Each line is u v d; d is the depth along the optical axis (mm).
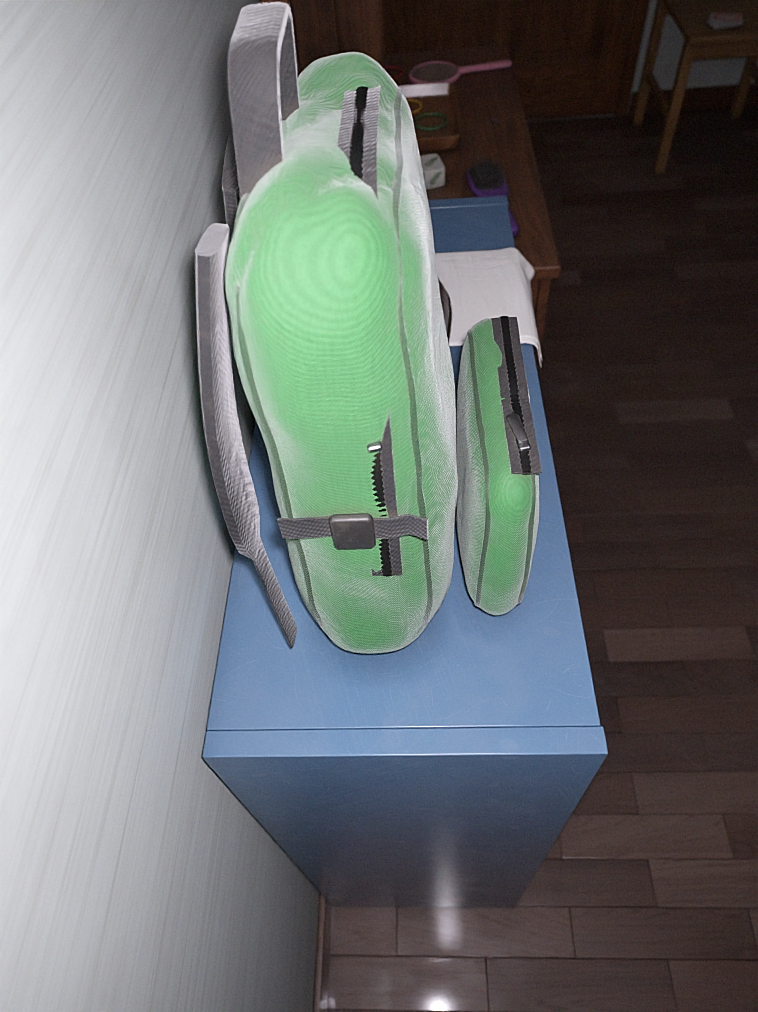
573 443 1849
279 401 354
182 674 562
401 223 335
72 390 399
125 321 475
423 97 1517
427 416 393
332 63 412
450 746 553
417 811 692
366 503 414
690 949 1173
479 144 1389
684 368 1984
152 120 537
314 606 528
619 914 1210
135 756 468
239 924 701
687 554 1624
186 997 547
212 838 625
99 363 434
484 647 600
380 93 401
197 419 621
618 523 1689
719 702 1415
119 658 449
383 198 333
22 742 339
